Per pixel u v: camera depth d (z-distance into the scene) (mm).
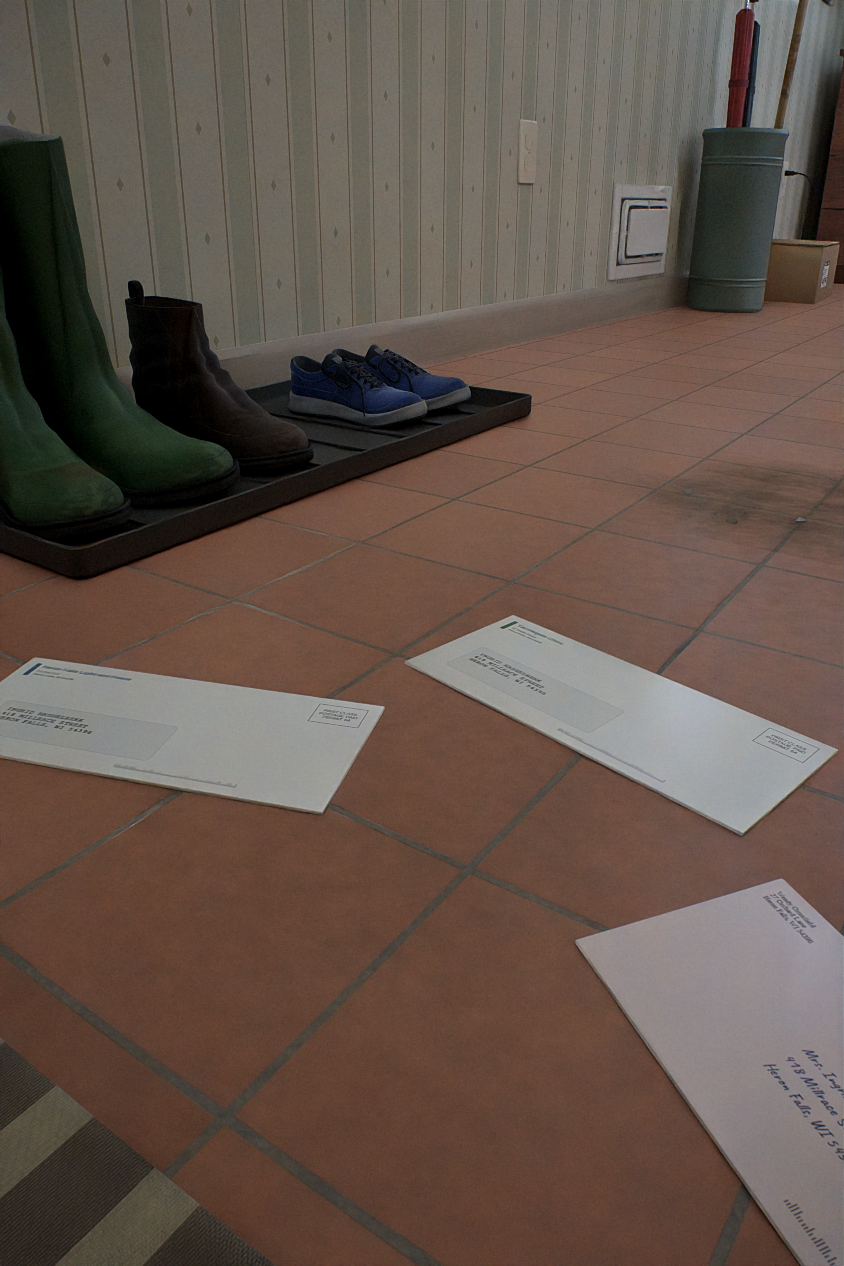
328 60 1248
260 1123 293
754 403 1338
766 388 1447
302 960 358
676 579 716
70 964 354
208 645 608
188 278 1151
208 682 557
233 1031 326
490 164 1637
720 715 524
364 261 1422
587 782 468
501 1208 268
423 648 605
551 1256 255
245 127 1161
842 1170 275
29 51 905
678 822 438
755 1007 334
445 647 602
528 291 1865
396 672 575
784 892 390
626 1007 334
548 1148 285
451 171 1547
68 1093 301
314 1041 323
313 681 564
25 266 819
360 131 1338
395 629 631
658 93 2136
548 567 738
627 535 808
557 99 1769
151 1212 259
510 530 818
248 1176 276
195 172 1116
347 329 1423
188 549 772
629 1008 334
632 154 2102
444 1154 284
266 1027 328
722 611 661
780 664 587
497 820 439
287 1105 299
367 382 1160
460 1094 303
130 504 871
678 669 580
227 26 1096
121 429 870
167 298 1026
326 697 546
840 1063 311
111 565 723
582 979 349
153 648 603
